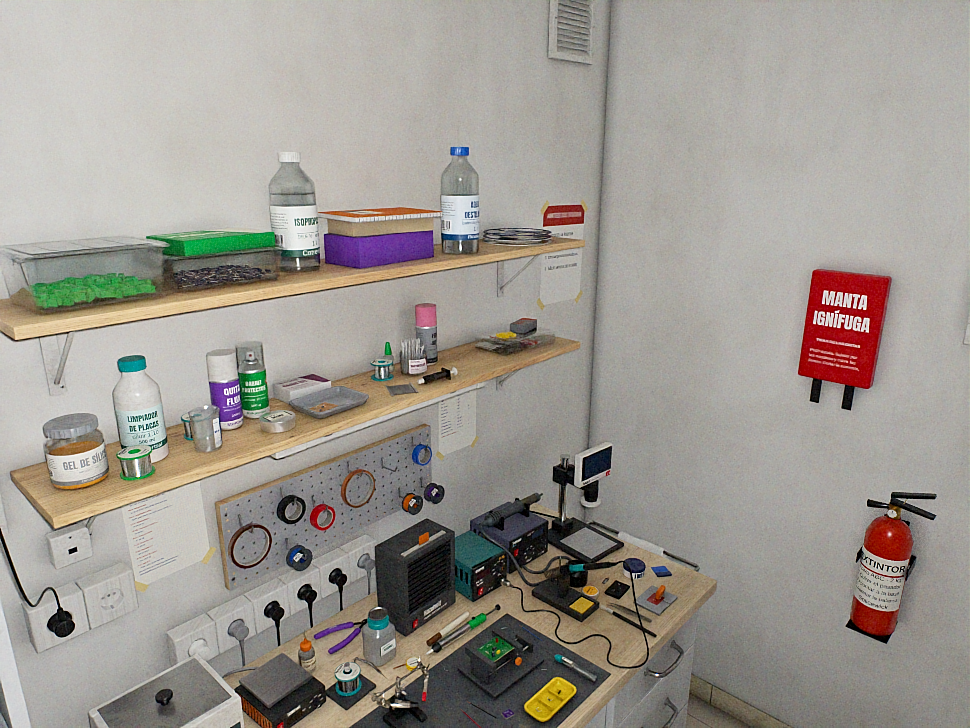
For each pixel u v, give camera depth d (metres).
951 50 1.513
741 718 2.250
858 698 1.974
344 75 1.419
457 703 1.350
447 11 1.585
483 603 1.655
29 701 1.206
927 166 1.588
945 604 1.763
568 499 2.429
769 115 1.800
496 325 1.942
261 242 1.196
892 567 1.728
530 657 1.457
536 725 1.299
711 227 1.972
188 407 1.313
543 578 1.753
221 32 1.218
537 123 1.898
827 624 1.990
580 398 2.352
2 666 0.814
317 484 1.555
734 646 2.220
